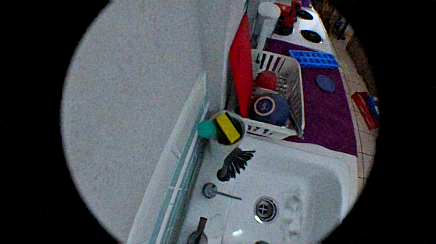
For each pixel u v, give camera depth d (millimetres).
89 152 87
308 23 1030
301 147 515
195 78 275
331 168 460
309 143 524
